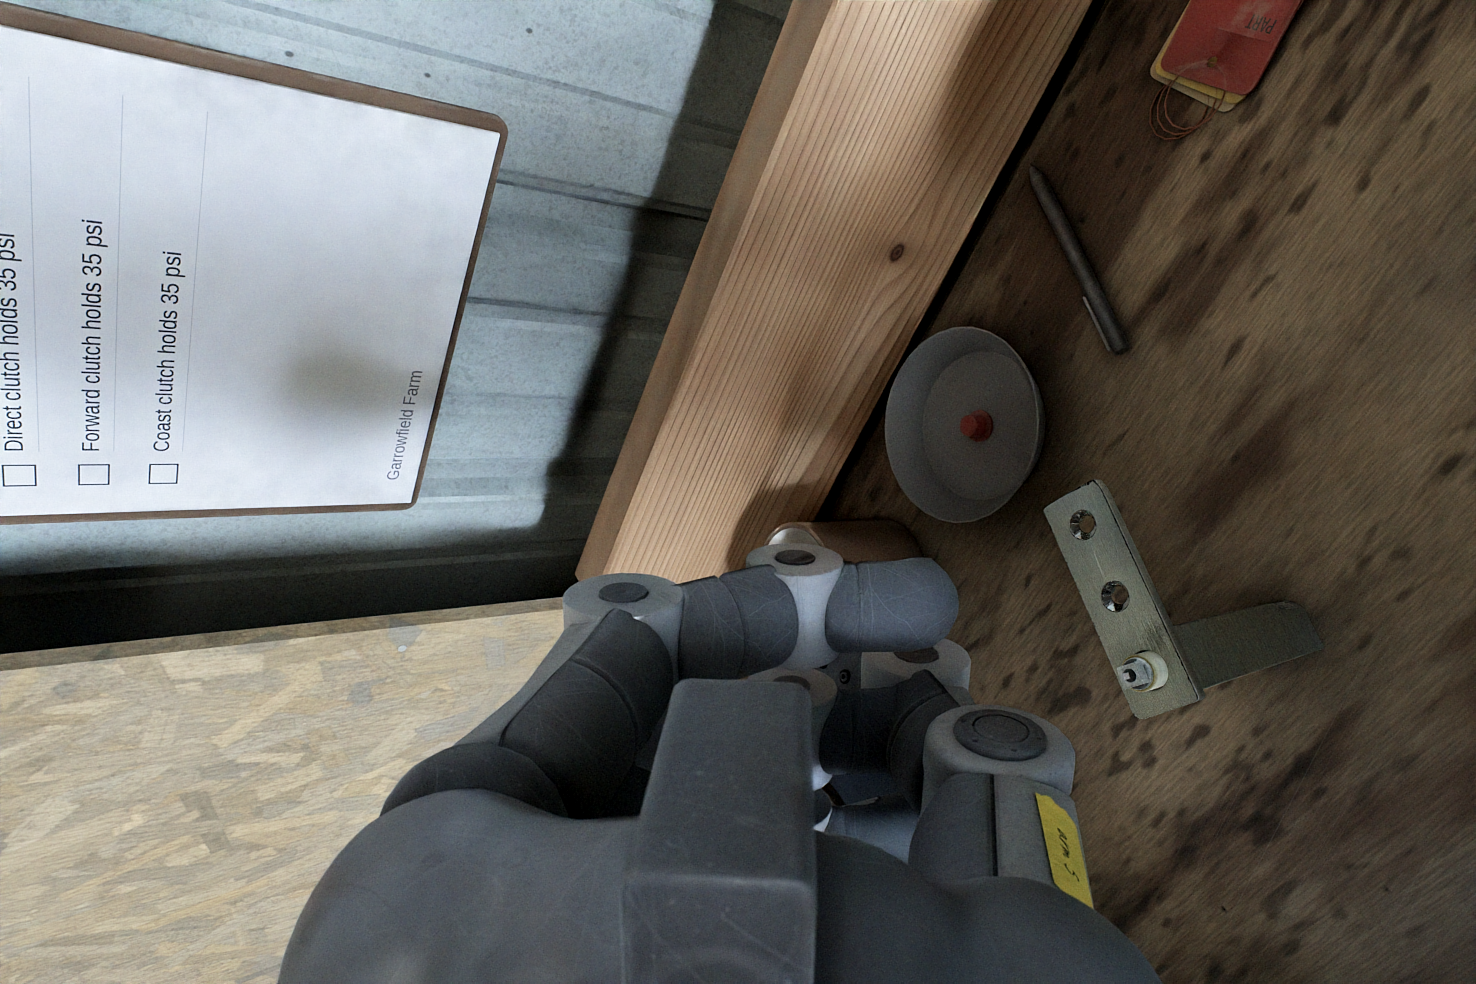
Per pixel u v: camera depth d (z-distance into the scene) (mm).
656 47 578
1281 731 486
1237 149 495
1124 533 406
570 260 647
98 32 320
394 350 459
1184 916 531
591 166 609
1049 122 585
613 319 704
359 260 420
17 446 396
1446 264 423
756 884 66
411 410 487
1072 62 571
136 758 557
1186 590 525
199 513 464
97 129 337
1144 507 544
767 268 558
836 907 86
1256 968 499
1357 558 456
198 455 442
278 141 371
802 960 67
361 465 493
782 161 513
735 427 637
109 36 323
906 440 668
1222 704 511
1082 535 422
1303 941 480
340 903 97
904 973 82
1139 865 552
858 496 732
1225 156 500
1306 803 477
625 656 155
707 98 619
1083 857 158
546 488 792
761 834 70
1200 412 516
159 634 675
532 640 677
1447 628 427
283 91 360
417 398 484
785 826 71
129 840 600
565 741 130
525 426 724
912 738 193
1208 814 518
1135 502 548
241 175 372
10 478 403
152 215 365
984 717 184
